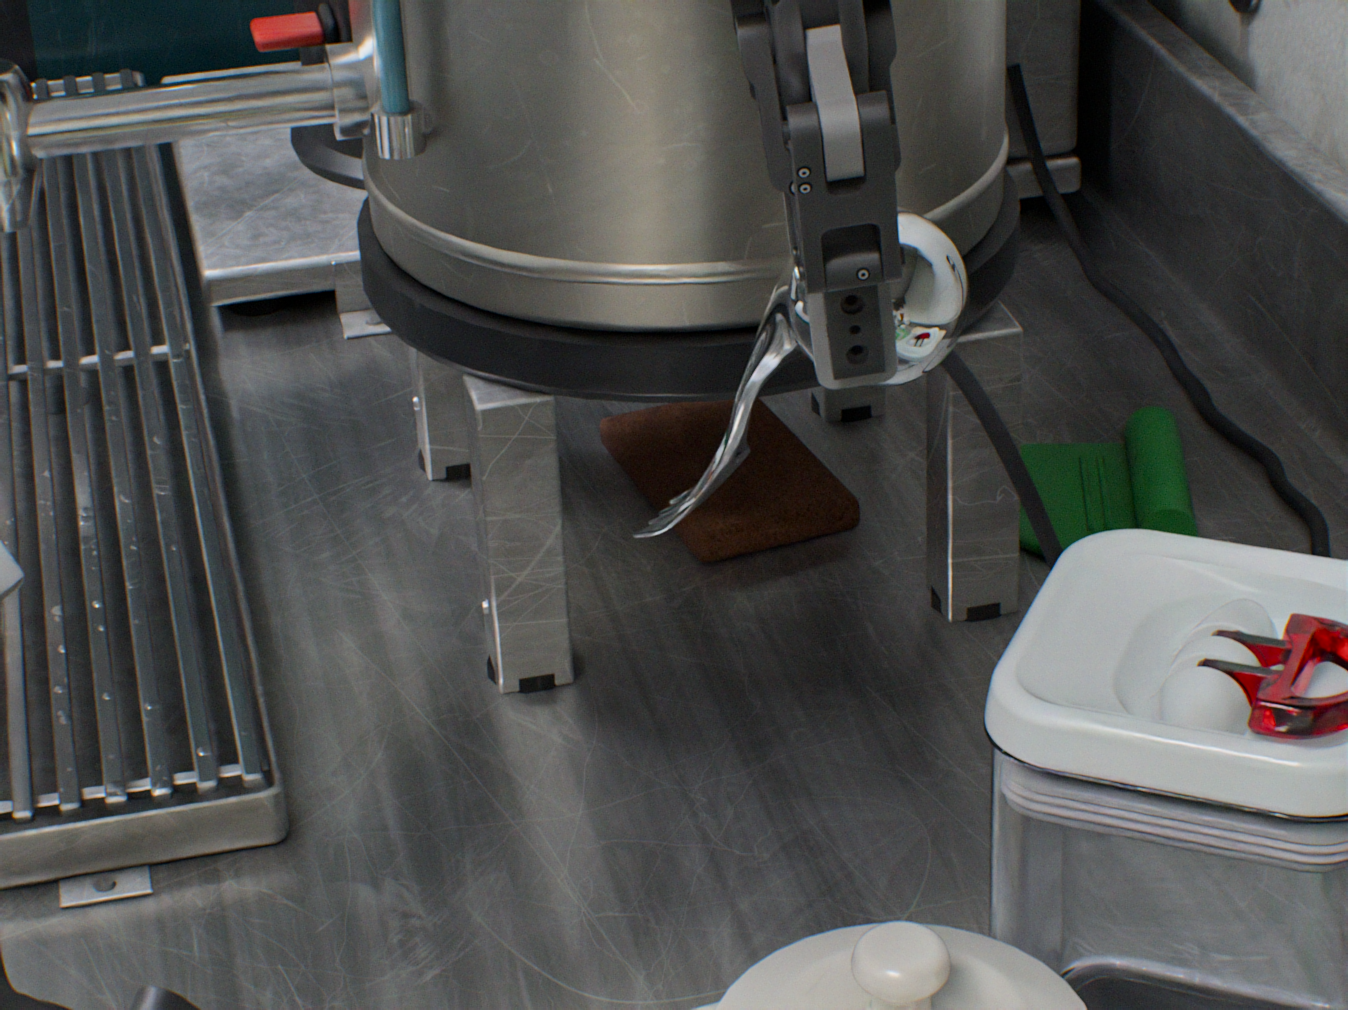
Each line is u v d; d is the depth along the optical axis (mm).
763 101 722
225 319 1328
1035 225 1383
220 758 1002
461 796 980
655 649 1058
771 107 722
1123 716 727
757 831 955
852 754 992
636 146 933
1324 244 1155
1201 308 1290
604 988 886
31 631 1083
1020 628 763
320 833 965
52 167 1434
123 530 1102
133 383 1266
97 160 1502
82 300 1347
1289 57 1245
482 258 974
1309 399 1193
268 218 1355
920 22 945
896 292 763
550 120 936
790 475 1142
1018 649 752
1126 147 1362
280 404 1249
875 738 1000
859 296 744
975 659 1043
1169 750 714
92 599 1056
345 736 1016
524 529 1005
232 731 1016
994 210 1029
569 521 1146
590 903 924
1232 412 1204
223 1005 886
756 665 1046
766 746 999
